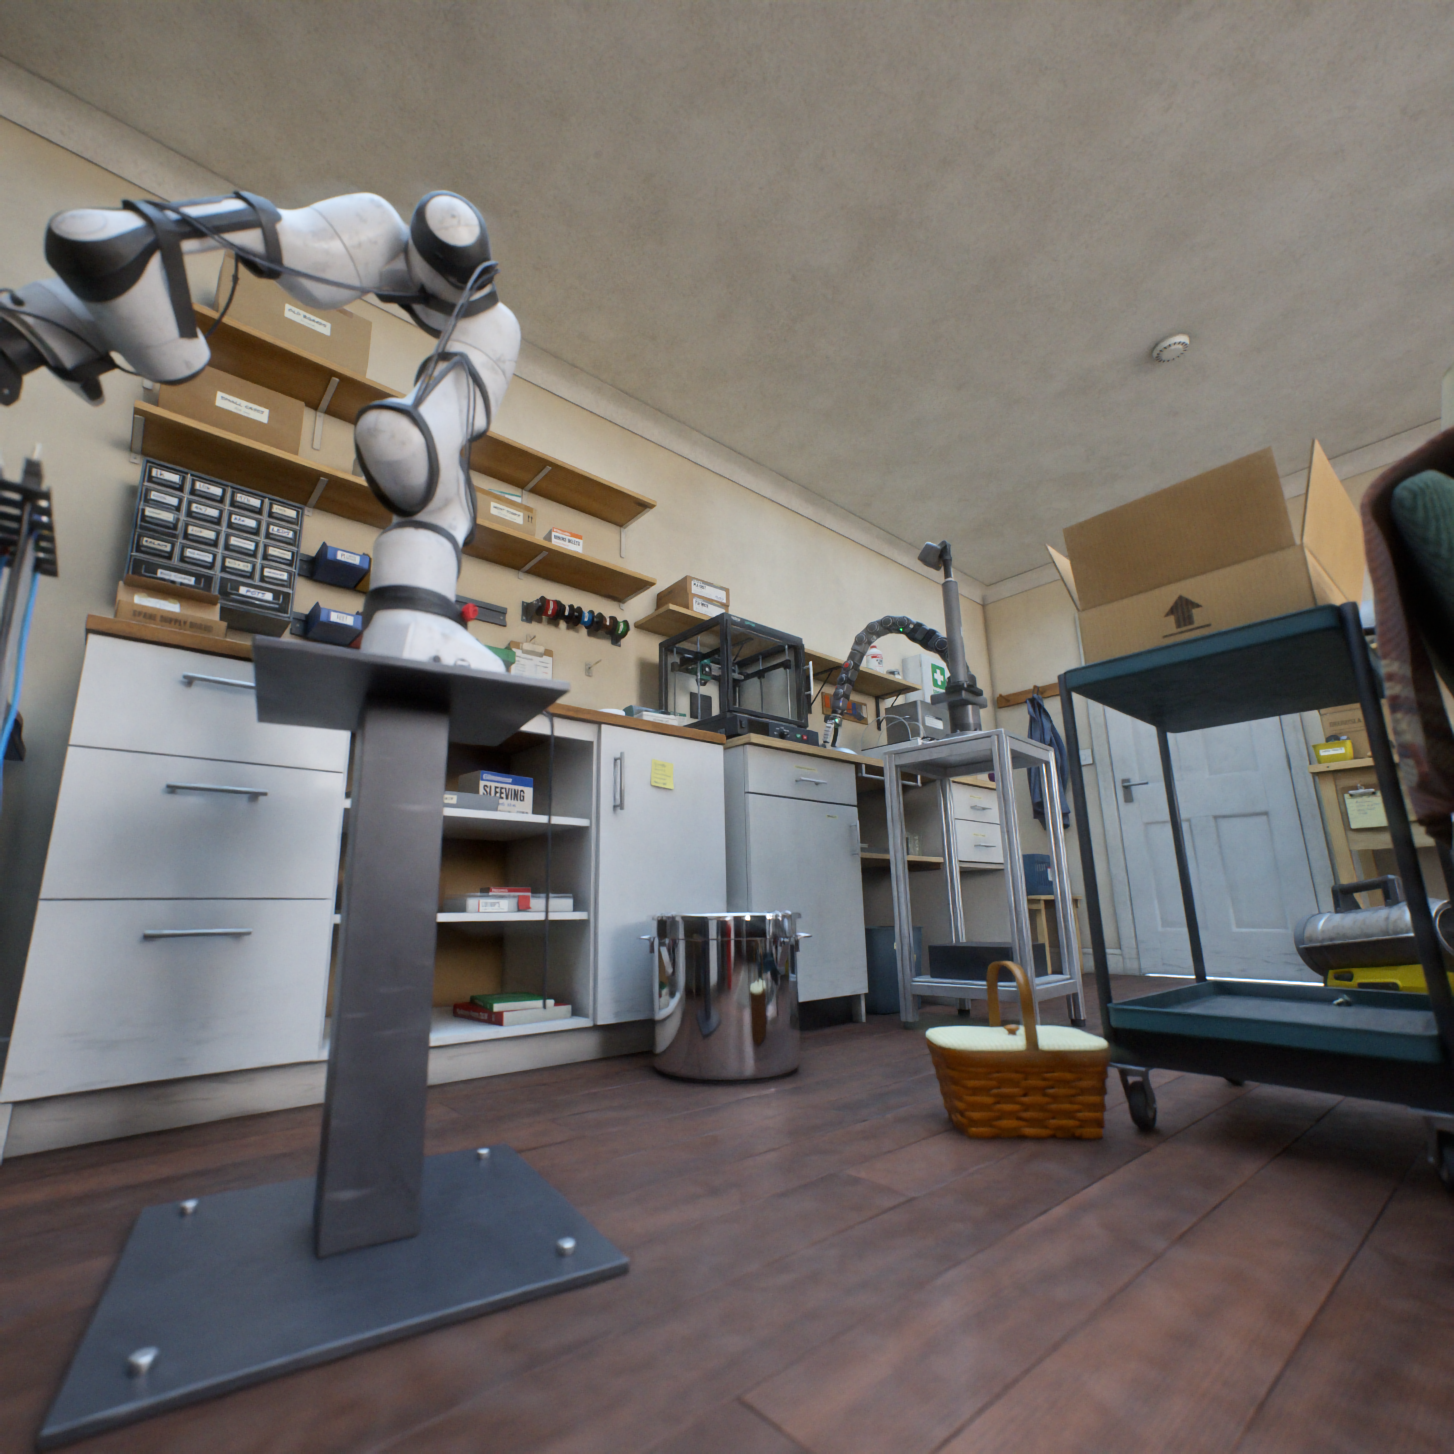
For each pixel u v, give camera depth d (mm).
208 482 1787
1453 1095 901
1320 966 2561
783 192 2037
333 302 989
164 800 1280
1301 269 2323
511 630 2416
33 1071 1118
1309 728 3304
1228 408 2956
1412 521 789
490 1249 759
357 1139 783
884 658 3821
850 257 2243
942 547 2427
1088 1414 524
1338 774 2764
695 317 2464
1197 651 1144
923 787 2911
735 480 3288
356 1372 582
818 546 3619
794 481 3428
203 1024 1259
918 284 2344
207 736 1338
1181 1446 495
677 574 2955
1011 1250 766
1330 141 1943
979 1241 787
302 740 1441
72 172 1842
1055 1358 587
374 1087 801
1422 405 2971
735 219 2115
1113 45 1715
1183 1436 504
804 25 1662
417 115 1835
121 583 1460
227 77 1757
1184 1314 649
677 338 2555
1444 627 853
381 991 823
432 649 914
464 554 2353
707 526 3122
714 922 1587
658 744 2027
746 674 2710
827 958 2249
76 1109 1191
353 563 1940
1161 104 1841
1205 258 2272
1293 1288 693
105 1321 645
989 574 4411
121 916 1214
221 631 1424
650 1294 689
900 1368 574
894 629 2562
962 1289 690
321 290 963
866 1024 2288
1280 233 2198
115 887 1216
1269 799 3383
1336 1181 954
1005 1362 581
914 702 3050
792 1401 538
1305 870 3251
